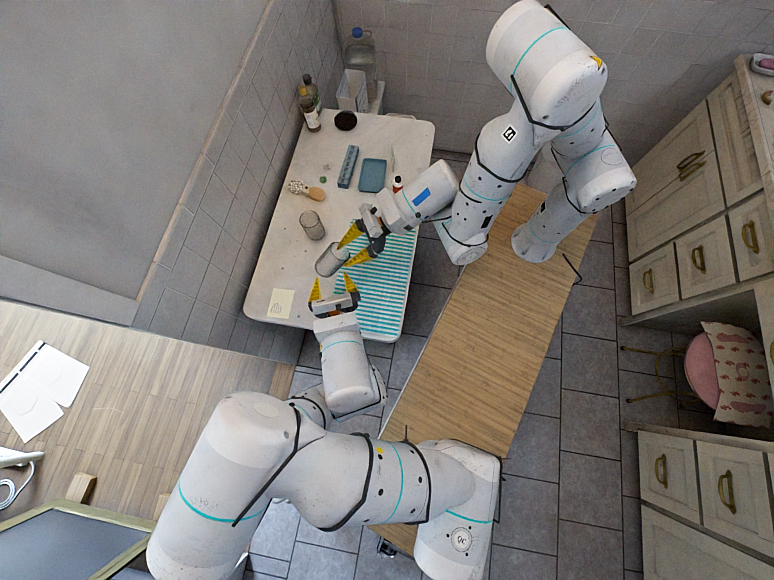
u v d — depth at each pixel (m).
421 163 1.162
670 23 1.218
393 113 1.731
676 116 1.576
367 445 0.396
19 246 0.437
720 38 1.232
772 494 0.902
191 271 0.777
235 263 0.959
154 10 0.576
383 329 0.974
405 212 0.730
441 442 0.542
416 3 1.311
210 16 0.711
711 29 1.211
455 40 1.424
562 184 0.835
